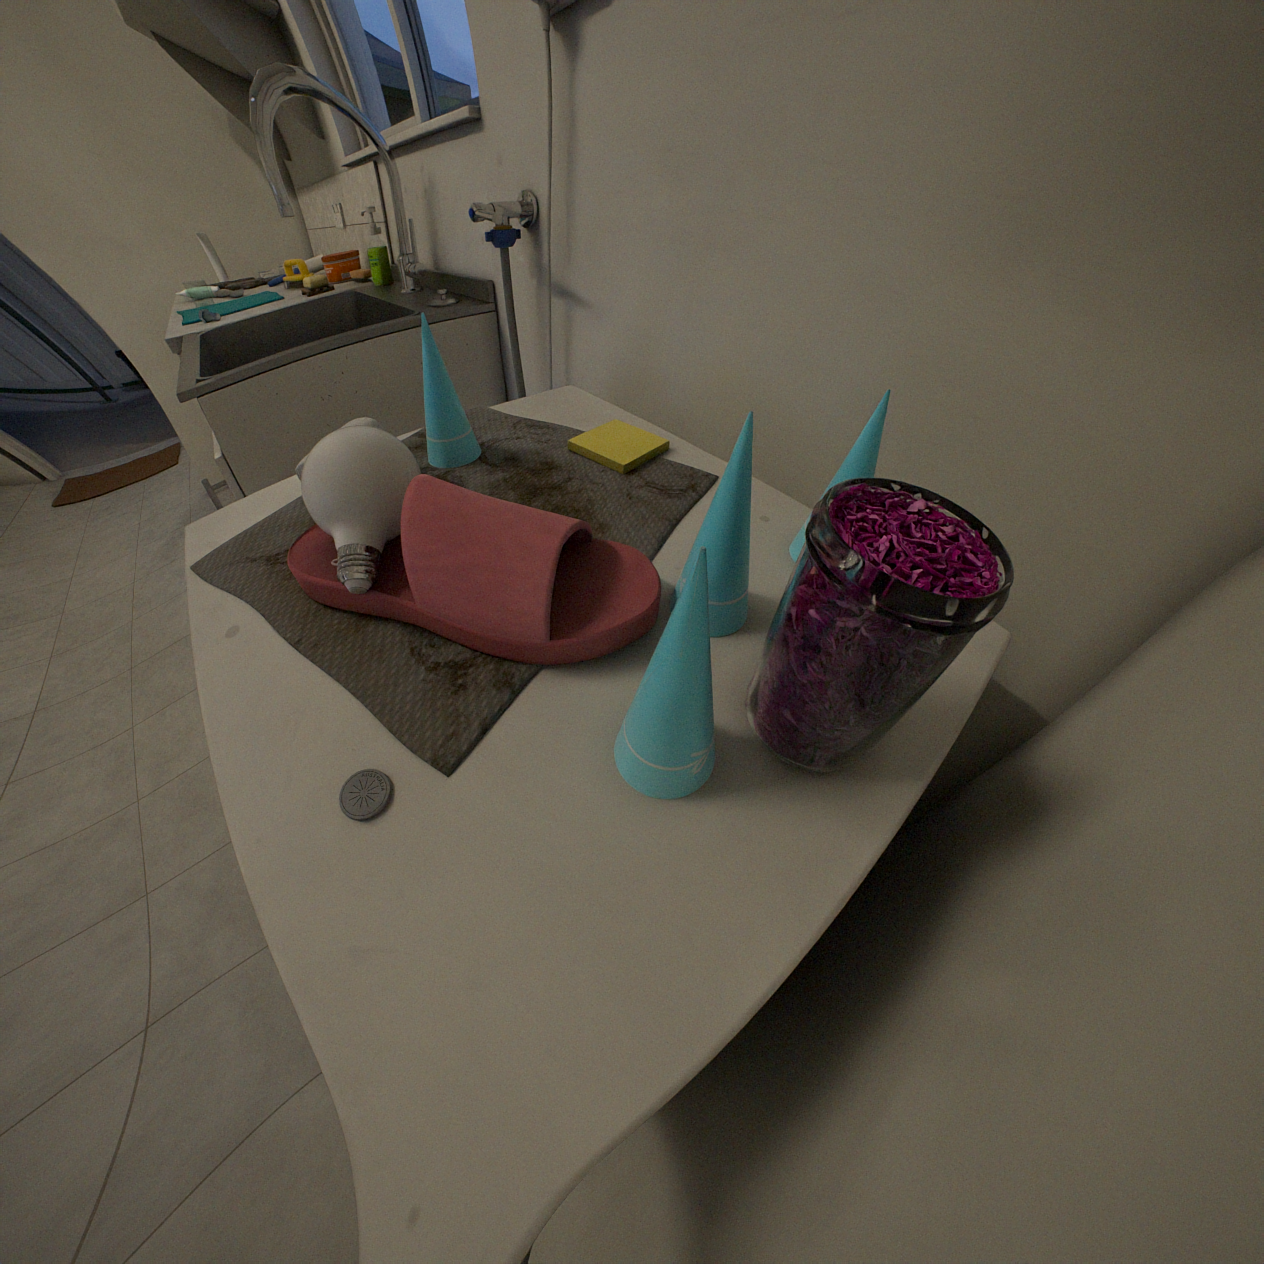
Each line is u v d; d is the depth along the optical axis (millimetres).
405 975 161
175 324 830
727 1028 158
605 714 255
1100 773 243
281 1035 642
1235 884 116
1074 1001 133
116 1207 531
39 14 1033
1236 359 193
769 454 502
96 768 927
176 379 1460
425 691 255
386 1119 122
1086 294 224
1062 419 276
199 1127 561
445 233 741
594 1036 154
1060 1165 104
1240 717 155
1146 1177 94
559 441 466
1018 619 377
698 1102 348
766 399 467
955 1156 123
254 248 1391
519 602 245
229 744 219
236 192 1269
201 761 1000
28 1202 542
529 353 748
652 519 380
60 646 1181
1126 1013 115
